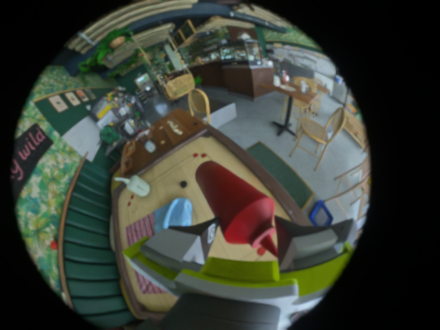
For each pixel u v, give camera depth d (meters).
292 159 0.980
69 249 0.296
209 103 1.824
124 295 0.344
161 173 0.509
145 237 0.090
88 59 0.602
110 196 1.073
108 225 0.812
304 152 0.926
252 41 0.738
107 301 0.221
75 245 0.370
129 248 0.072
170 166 0.511
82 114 1.108
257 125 1.494
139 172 0.553
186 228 0.091
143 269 0.051
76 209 0.567
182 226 0.097
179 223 0.314
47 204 0.300
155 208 0.415
